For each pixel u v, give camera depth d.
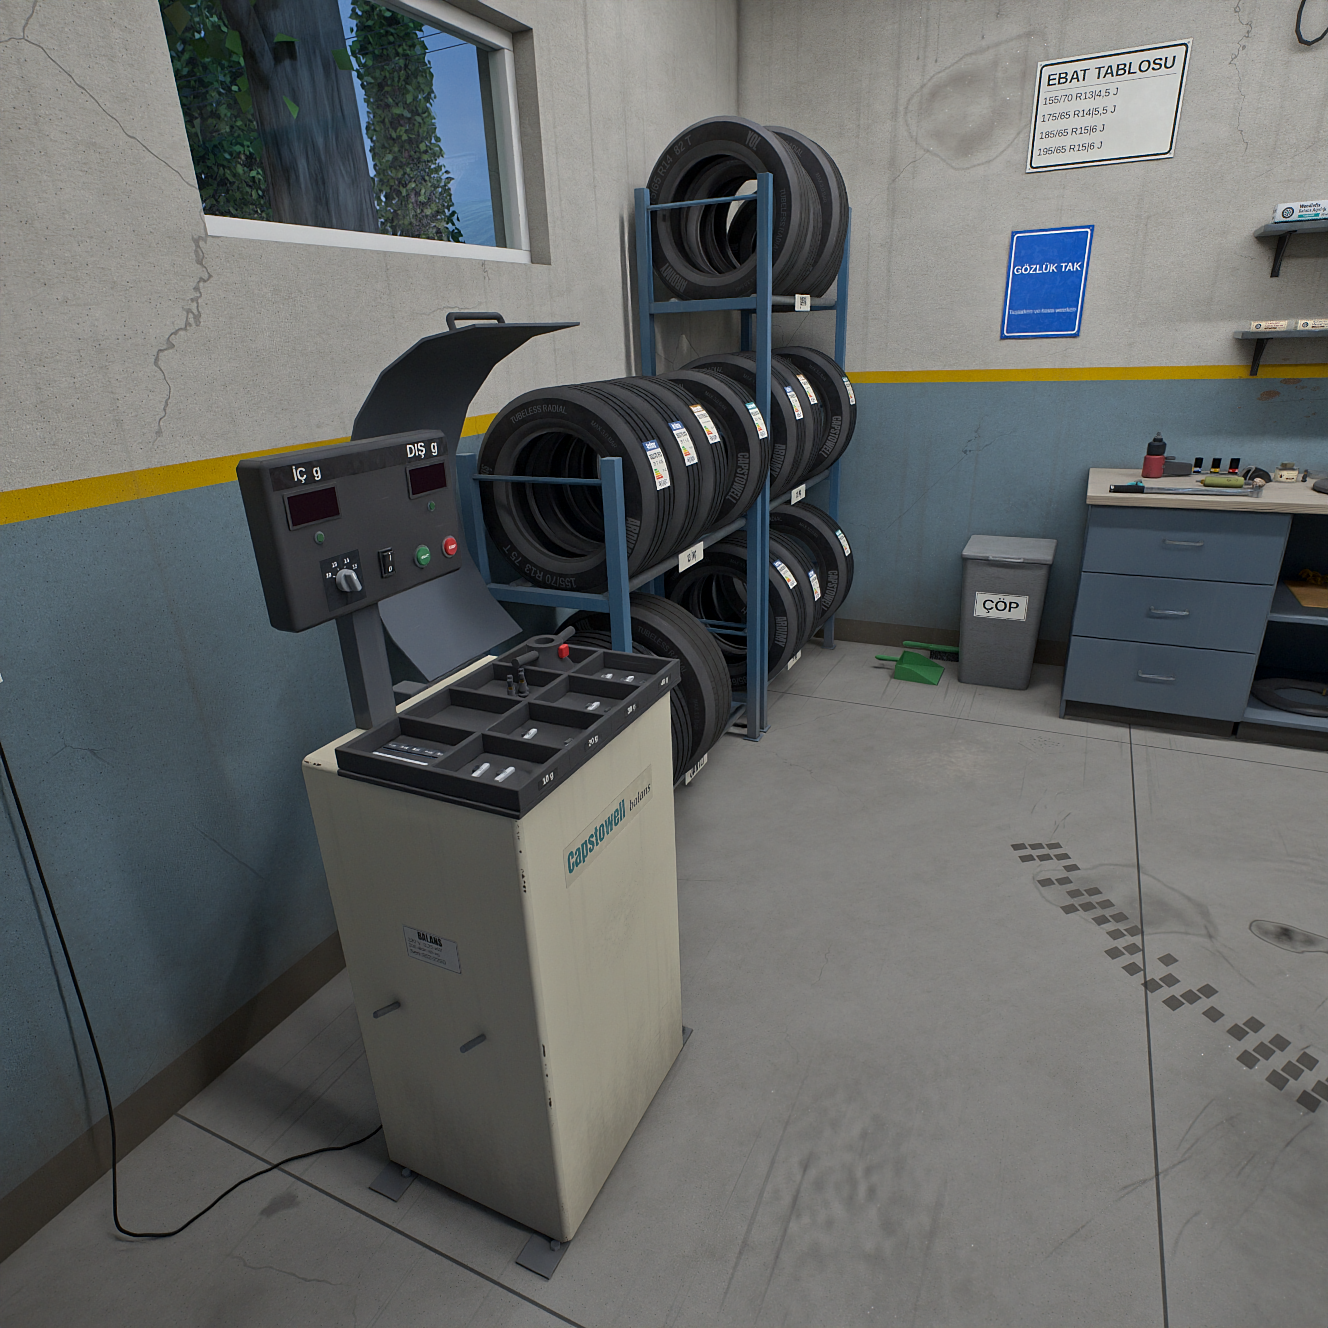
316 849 2.049
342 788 1.296
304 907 2.039
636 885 1.540
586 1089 1.465
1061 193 3.269
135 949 1.660
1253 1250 1.447
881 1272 1.437
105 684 1.538
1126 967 2.081
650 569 2.394
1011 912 2.295
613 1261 1.471
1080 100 3.140
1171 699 3.169
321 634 1.974
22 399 1.358
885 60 3.363
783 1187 1.585
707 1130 1.705
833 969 2.117
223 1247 1.520
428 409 1.911
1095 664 3.242
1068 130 3.186
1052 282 3.380
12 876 1.440
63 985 1.542
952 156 3.380
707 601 3.805
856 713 3.508
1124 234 3.230
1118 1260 1.440
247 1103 1.808
